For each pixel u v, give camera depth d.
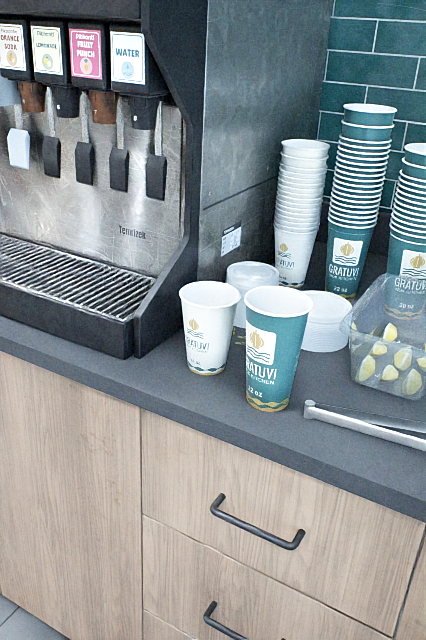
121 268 1.093
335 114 1.349
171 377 0.888
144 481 0.961
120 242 1.084
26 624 1.444
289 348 0.770
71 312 0.939
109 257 1.112
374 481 0.706
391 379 0.877
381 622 0.814
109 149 1.016
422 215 0.990
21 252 1.140
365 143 1.005
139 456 0.943
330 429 0.792
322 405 0.809
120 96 0.909
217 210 1.023
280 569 0.876
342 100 1.329
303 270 1.188
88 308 0.938
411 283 1.057
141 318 0.899
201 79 0.868
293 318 0.745
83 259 1.123
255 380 0.804
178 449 0.889
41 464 1.097
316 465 0.741
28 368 1.004
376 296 1.187
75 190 1.091
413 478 0.714
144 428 0.911
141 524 1.013
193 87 0.855
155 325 0.942
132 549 1.052
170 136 0.945
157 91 0.819
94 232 1.107
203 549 0.950
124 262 1.097
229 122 0.977
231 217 1.078
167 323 0.974
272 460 0.775
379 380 0.880
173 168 0.965
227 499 0.877
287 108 1.168
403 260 1.044
